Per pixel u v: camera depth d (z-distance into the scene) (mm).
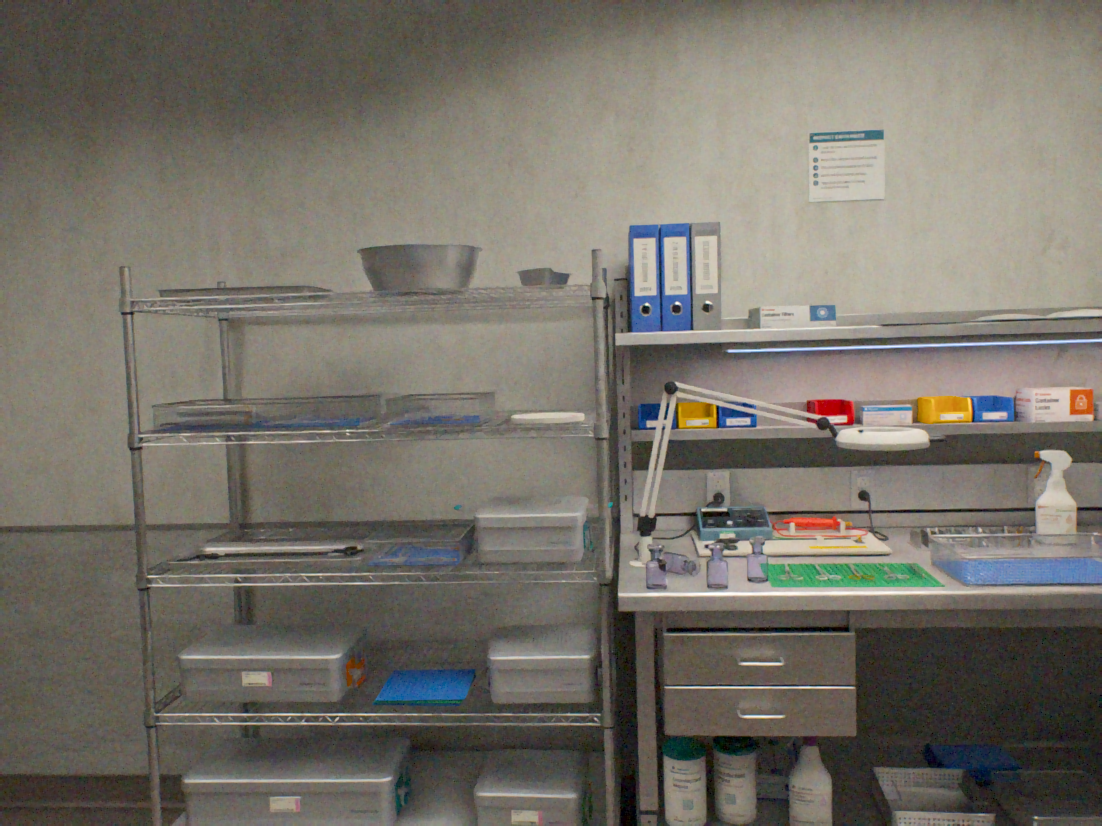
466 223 2945
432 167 2941
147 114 2998
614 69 2877
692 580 2295
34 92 3022
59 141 3027
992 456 2873
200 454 3066
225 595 3093
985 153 2811
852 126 2835
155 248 3028
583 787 2492
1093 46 2767
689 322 2600
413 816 2618
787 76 2839
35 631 3153
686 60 2858
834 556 2507
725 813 2431
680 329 2604
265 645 2559
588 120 2894
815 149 2845
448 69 2915
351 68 2938
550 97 2897
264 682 2494
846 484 2822
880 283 2861
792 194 2863
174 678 3127
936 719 2942
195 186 3003
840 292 2872
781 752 2682
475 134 2923
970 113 2806
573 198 2914
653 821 2282
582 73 2885
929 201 2833
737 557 2527
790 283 2882
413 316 2979
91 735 3164
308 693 2487
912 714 2947
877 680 2948
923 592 2140
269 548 2703
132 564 3110
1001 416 2673
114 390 3073
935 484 2802
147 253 3031
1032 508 2875
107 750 3164
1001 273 2832
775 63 2839
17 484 3122
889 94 2820
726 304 2901
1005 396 2724
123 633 3130
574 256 2927
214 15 2959
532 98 2902
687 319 2600
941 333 2539
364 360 3002
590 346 2943
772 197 2868
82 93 3010
